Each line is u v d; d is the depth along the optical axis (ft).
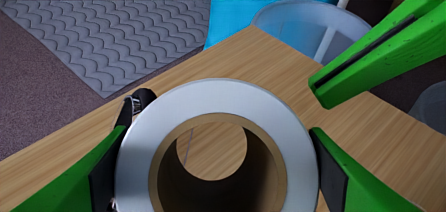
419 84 6.236
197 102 0.451
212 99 0.451
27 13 6.649
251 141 0.689
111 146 0.454
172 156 0.673
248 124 0.451
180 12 7.096
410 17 0.517
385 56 0.514
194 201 0.601
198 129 1.982
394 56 0.517
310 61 2.471
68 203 0.328
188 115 0.450
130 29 6.590
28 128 4.905
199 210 0.566
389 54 0.513
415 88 6.155
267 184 0.517
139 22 6.762
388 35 0.527
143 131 0.449
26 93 5.331
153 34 6.546
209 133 1.970
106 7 7.000
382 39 0.529
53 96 5.336
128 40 6.367
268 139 0.452
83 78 5.626
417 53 0.522
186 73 2.282
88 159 0.406
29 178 1.695
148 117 0.449
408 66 0.539
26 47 6.025
